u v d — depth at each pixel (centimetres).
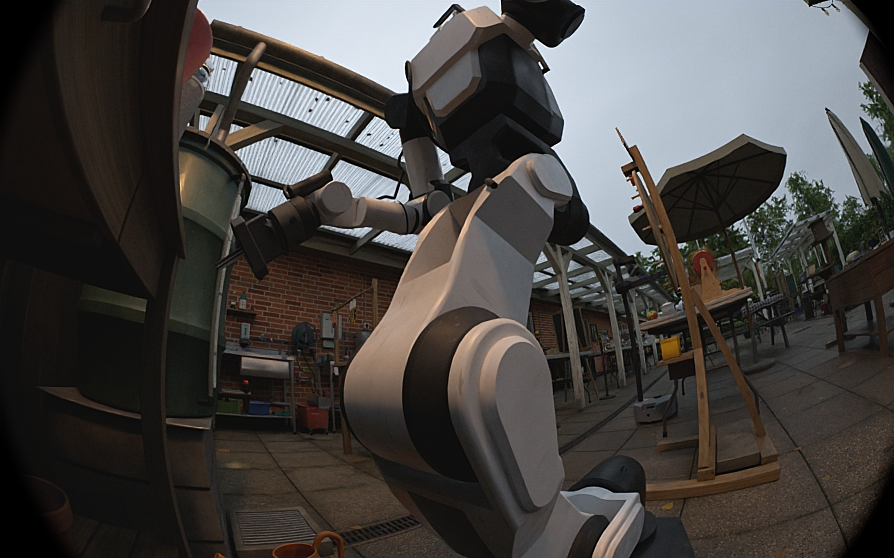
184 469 37.6
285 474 135.1
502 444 17.3
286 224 48.4
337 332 237.9
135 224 21.1
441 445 17.6
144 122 15.8
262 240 46.8
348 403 24.7
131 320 40.3
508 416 18.0
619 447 146.3
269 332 331.8
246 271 330.9
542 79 52.9
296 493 108.2
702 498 55.9
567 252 412.1
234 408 242.4
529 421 19.2
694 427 129.8
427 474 26.0
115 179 13.8
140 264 25.0
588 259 463.3
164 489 23.6
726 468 58.9
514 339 21.2
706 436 70.5
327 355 348.2
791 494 26.7
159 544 16.6
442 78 50.3
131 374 37.7
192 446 41.6
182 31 10.6
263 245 46.9
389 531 81.5
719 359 403.3
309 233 53.1
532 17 43.3
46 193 7.0
